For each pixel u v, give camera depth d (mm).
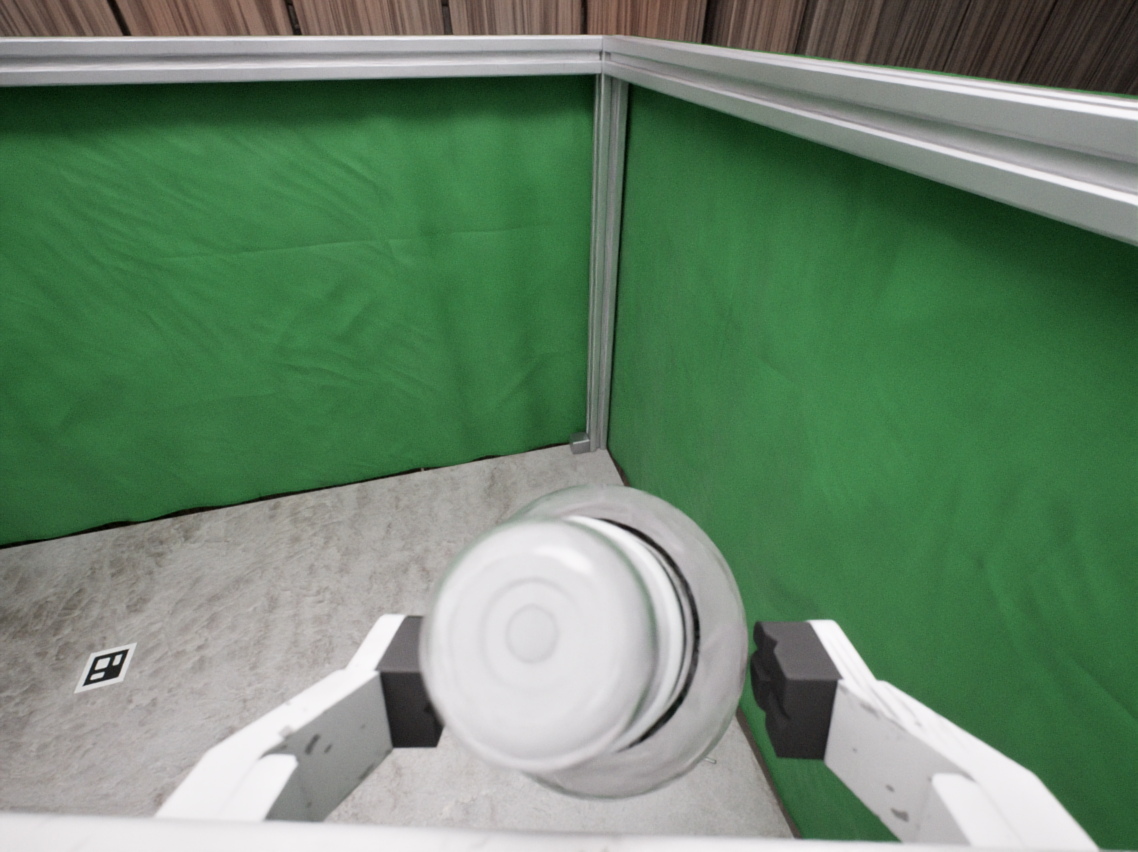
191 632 596
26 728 516
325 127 495
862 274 280
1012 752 240
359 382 682
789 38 593
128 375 591
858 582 327
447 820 460
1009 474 222
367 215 554
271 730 73
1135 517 179
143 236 511
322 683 82
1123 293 174
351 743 82
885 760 75
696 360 492
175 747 504
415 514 737
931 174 193
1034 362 205
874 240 268
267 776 66
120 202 489
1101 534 190
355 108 490
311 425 700
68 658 571
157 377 602
